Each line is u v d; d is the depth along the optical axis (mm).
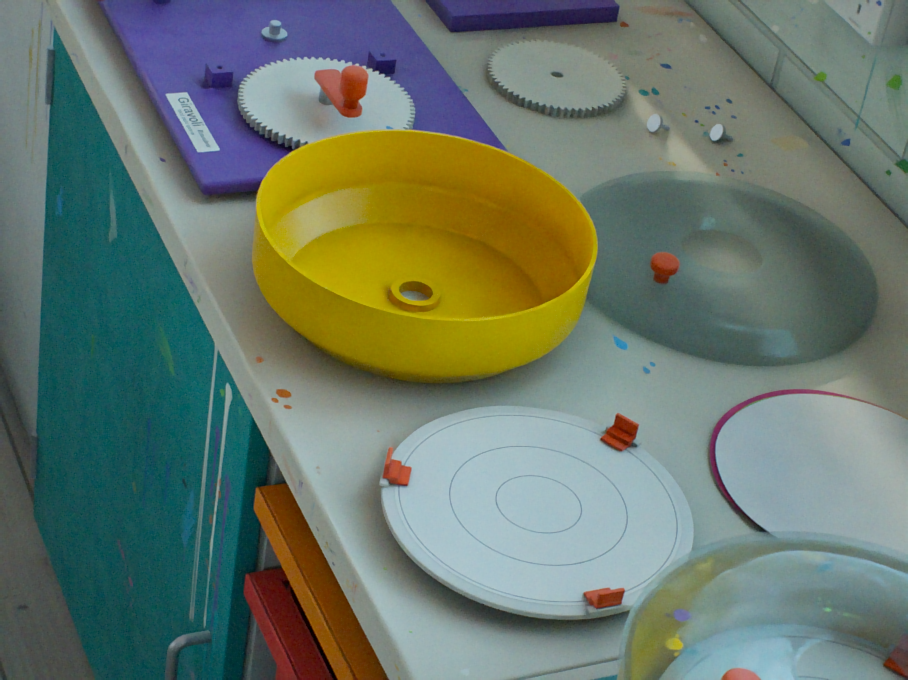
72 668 2200
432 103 1715
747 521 1367
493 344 1399
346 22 1809
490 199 1587
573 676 1227
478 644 1237
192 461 1654
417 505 1306
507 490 1331
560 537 1302
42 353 2126
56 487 2143
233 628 1625
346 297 1380
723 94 1843
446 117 1700
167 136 1648
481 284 1537
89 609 2071
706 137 1775
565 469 1357
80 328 1955
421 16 1878
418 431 1367
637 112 1792
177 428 1683
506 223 1581
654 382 1477
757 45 1885
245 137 1629
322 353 1447
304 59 1722
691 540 1318
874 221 1704
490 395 1436
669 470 1398
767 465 1411
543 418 1397
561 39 1881
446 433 1369
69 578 2140
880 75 1717
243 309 1475
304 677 1492
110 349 1857
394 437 1384
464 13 1858
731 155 1756
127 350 1801
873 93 1730
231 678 1660
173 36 1745
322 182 1561
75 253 1938
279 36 1765
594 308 1541
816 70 1803
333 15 1816
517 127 1740
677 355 1508
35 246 2324
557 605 1251
